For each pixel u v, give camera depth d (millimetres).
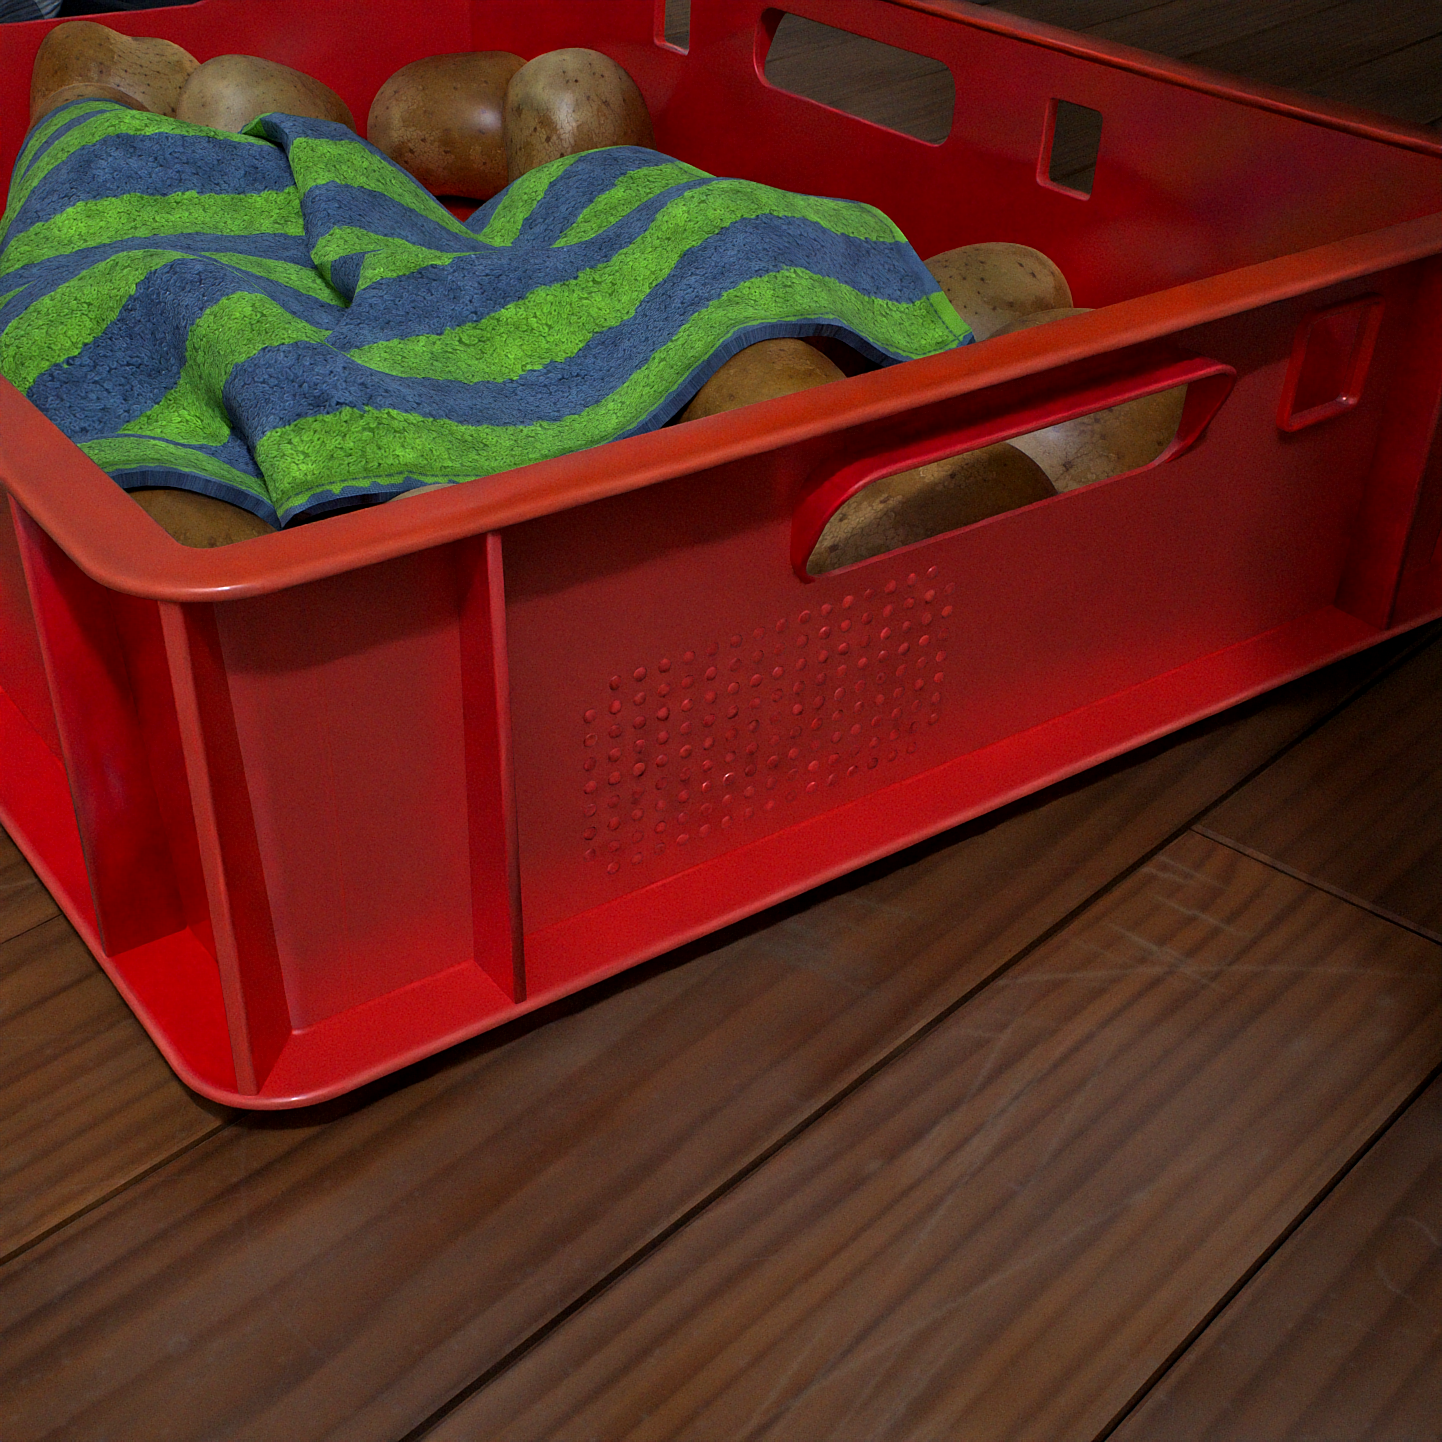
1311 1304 347
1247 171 576
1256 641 519
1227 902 446
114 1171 370
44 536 351
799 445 383
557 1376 331
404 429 500
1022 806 477
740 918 417
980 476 452
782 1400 327
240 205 645
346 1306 343
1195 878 453
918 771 461
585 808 398
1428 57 1121
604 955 403
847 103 1035
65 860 429
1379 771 493
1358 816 476
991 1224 361
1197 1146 379
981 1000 415
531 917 405
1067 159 951
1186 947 431
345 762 354
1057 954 429
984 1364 334
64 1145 376
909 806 451
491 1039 402
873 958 426
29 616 430
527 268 566
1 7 1013
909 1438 321
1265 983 421
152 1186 367
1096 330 408
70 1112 383
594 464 348
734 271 550
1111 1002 415
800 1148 377
